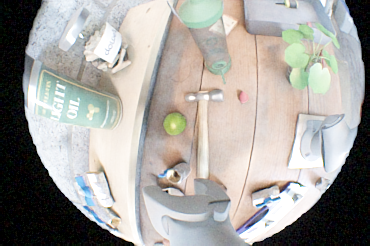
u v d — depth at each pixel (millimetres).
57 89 89
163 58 447
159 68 439
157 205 95
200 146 303
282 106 290
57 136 129
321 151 151
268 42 352
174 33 469
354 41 708
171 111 379
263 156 267
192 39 435
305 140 219
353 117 575
